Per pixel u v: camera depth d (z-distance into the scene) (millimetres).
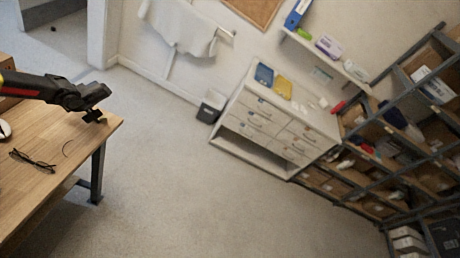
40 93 532
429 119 2157
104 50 1889
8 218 591
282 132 1901
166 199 1670
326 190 2589
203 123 2341
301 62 1959
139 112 1991
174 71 2197
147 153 1803
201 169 1992
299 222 2259
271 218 2097
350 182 2360
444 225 2360
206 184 1930
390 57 1831
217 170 2082
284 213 2220
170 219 1602
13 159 669
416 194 2773
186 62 2110
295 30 1669
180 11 1679
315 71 1999
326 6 1637
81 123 841
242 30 1835
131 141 1789
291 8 1676
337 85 2069
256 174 2325
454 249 2192
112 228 1386
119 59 2168
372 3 1588
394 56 1822
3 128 669
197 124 2286
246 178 2218
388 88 2024
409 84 1578
